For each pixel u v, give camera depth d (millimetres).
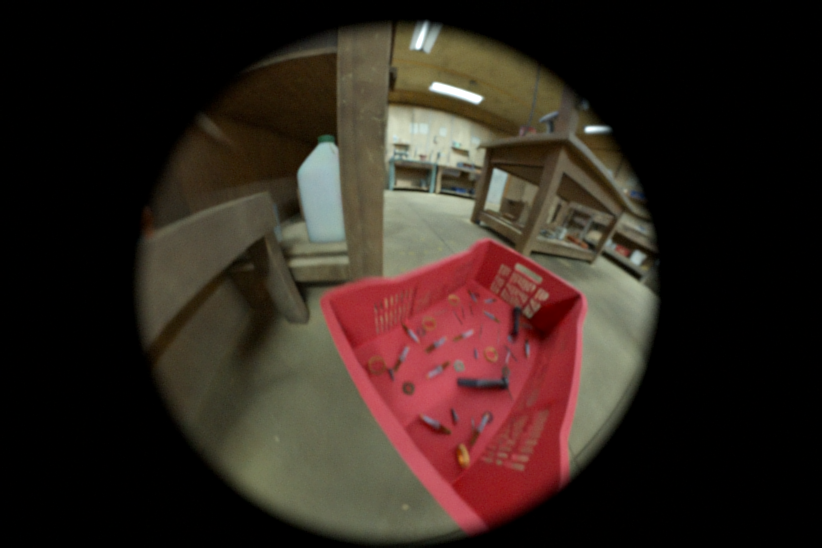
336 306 249
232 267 333
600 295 619
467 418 235
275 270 286
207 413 155
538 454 86
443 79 1634
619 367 235
